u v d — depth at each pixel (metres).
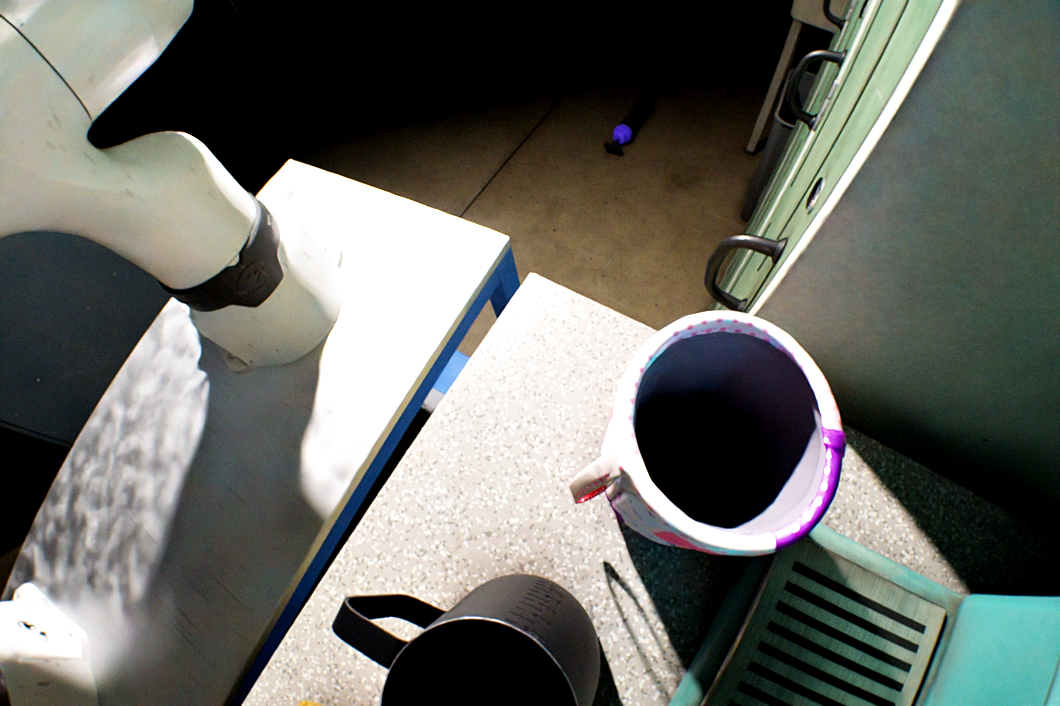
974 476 0.279
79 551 0.372
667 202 1.506
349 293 0.476
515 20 2.134
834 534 0.223
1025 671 0.119
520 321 0.336
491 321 1.371
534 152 1.671
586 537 0.267
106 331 1.001
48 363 0.871
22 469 1.303
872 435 0.325
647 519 0.156
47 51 0.154
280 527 0.374
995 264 0.153
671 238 1.440
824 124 0.351
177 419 0.431
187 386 0.447
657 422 0.285
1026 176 0.118
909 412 0.273
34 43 0.146
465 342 1.349
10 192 0.167
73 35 0.163
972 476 0.281
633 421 0.160
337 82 2.055
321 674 0.242
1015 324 0.166
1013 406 0.203
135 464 0.412
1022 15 0.081
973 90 0.111
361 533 0.280
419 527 0.279
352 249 0.503
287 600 0.355
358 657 0.246
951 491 0.248
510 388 0.314
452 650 0.241
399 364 0.433
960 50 0.104
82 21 0.163
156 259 0.286
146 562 0.365
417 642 0.173
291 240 0.406
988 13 0.089
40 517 0.391
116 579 0.358
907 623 0.189
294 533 0.371
